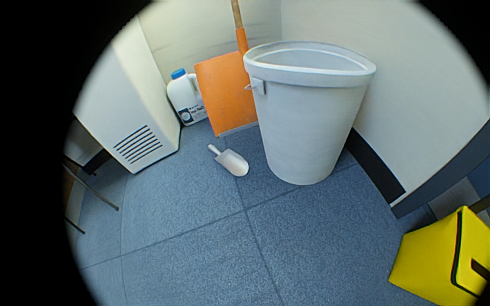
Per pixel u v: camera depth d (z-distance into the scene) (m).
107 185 0.533
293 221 0.450
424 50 0.160
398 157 0.369
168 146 0.548
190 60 0.546
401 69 0.238
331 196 0.487
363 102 0.410
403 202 0.387
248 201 0.485
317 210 0.465
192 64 0.569
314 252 0.402
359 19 0.241
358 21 0.248
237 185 0.515
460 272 0.132
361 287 0.342
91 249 0.341
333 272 0.371
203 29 0.443
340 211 0.461
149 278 0.338
